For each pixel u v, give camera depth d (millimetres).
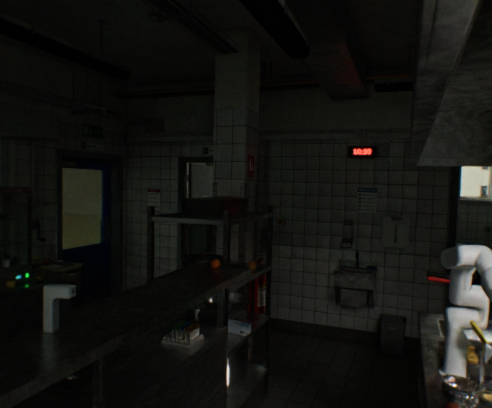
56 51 2851
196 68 4580
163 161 5379
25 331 1329
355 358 4188
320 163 4663
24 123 3808
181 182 5290
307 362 4064
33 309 3388
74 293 1328
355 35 3260
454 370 1788
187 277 2150
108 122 5213
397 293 4435
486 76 2161
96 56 3167
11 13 3187
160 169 5402
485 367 1676
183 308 1688
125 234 5628
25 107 3812
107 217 5481
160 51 4019
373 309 4361
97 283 5358
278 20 1889
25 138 4096
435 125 3199
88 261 5188
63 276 3686
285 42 2160
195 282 2045
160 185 5412
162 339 2263
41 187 4301
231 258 3506
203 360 2199
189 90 4907
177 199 5330
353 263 4569
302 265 4789
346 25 2692
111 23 3338
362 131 4471
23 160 4086
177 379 1949
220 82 3469
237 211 3006
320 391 3495
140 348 2133
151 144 5431
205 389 2237
